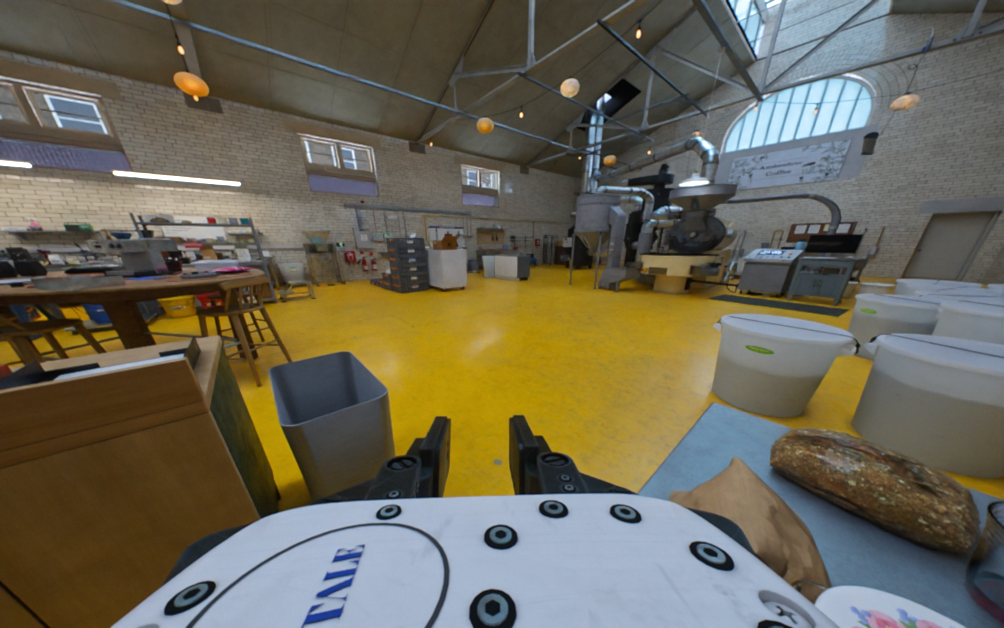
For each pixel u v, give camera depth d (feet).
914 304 7.035
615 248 18.314
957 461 3.996
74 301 4.813
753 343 5.171
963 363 3.718
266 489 2.946
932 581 0.936
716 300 15.587
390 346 9.159
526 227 37.372
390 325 11.462
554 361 7.925
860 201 24.398
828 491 1.184
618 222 17.729
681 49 23.268
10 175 14.110
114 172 14.522
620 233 18.095
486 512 0.191
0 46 13.058
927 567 0.976
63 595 1.690
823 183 25.658
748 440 1.598
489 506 0.200
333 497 0.255
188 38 12.635
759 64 26.761
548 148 32.107
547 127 28.512
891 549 1.033
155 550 1.910
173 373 1.740
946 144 20.932
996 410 3.636
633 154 36.650
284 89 18.230
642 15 19.534
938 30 20.126
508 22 17.743
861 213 24.513
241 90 17.619
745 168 29.123
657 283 18.331
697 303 14.981
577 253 32.690
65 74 14.324
